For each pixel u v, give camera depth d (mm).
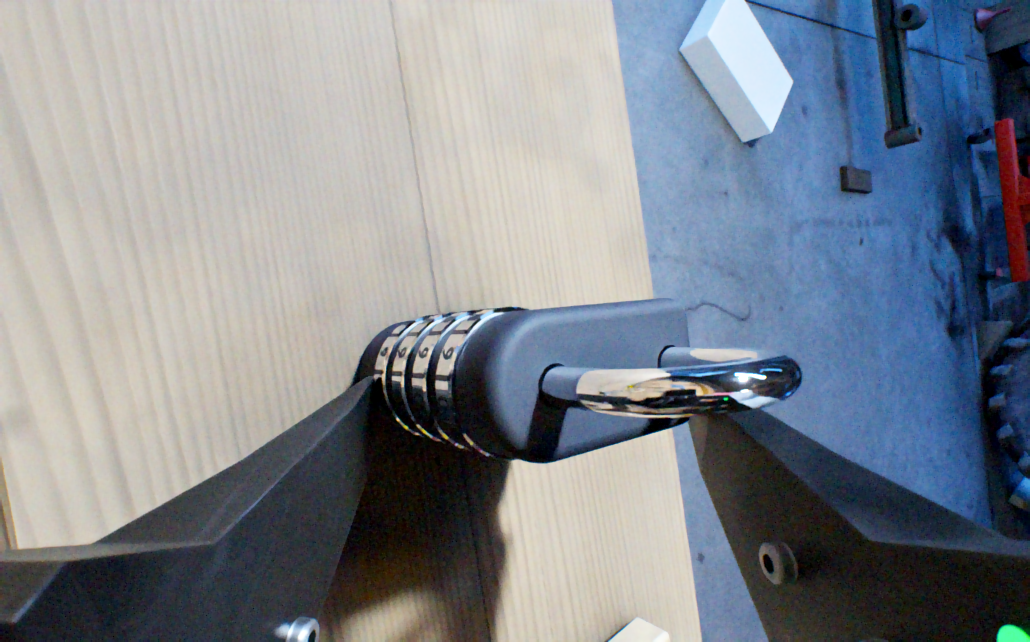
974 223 2893
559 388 90
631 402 78
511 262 167
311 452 95
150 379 114
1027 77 3098
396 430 143
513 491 163
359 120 142
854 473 82
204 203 121
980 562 53
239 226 125
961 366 2689
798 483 82
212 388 120
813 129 2001
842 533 73
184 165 120
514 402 91
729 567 1602
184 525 75
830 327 1998
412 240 149
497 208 165
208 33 123
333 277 136
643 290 198
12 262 103
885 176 2319
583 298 182
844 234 2092
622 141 196
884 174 2314
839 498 76
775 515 89
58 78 108
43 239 106
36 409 104
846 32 2186
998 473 2905
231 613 76
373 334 141
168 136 118
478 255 160
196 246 120
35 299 105
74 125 109
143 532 74
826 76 2076
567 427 97
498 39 168
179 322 118
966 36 2973
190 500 81
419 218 150
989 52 3134
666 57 1559
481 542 156
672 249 1532
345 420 107
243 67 127
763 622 95
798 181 1925
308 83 135
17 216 104
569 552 173
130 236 113
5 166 103
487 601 156
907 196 2434
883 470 2174
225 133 124
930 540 67
